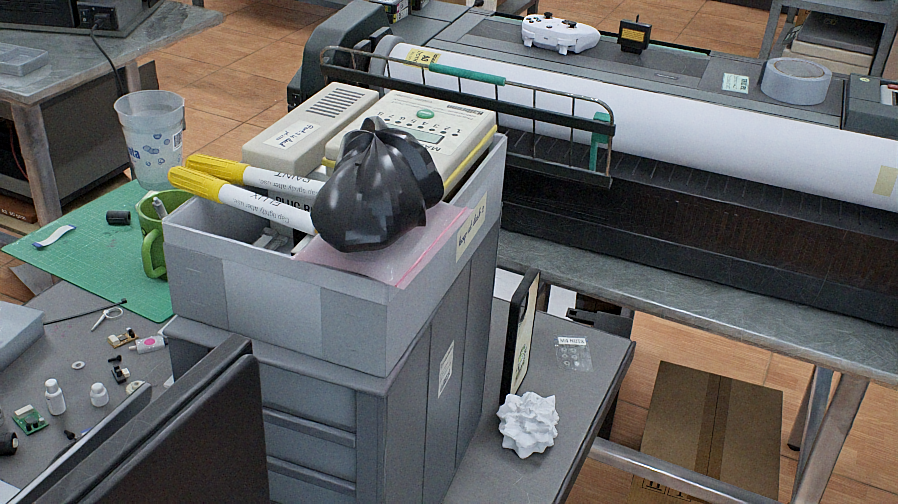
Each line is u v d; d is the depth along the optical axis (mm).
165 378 1024
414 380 684
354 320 605
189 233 623
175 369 676
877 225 1319
